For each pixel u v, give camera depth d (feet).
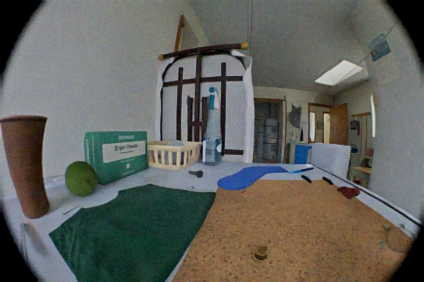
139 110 1.957
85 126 1.036
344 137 7.814
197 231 0.385
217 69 1.822
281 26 3.617
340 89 7.750
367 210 0.312
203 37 4.630
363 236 0.193
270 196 0.685
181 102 1.995
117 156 0.819
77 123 0.924
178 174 1.110
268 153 12.488
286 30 3.771
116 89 1.424
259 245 0.330
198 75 1.719
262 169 1.291
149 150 1.240
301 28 3.347
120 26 1.119
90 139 0.667
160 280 0.172
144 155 1.152
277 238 0.350
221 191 0.772
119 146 0.839
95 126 1.178
